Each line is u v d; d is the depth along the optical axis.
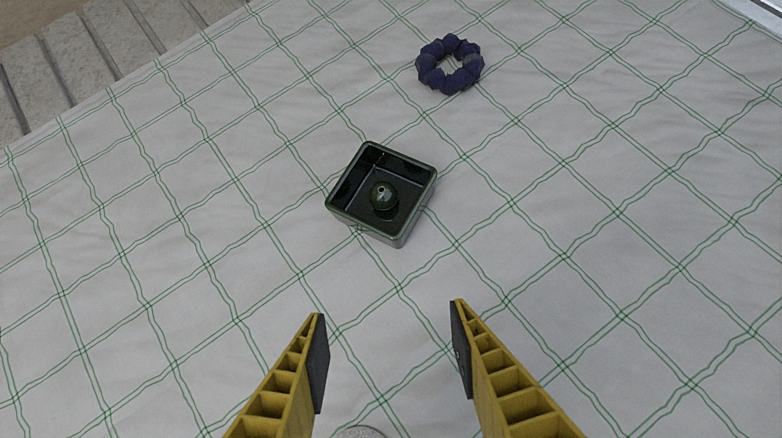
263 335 0.364
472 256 0.370
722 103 0.400
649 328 0.331
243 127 0.454
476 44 0.432
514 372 0.122
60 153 0.469
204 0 0.543
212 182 0.431
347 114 0.445
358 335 0.355
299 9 0.515
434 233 0.382
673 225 0.361
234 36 0.510
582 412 0.314
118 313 0.387
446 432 0.319
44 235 0.429
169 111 0.475
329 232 0.394
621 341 0.330
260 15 0.519
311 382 0.138
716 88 0.407
